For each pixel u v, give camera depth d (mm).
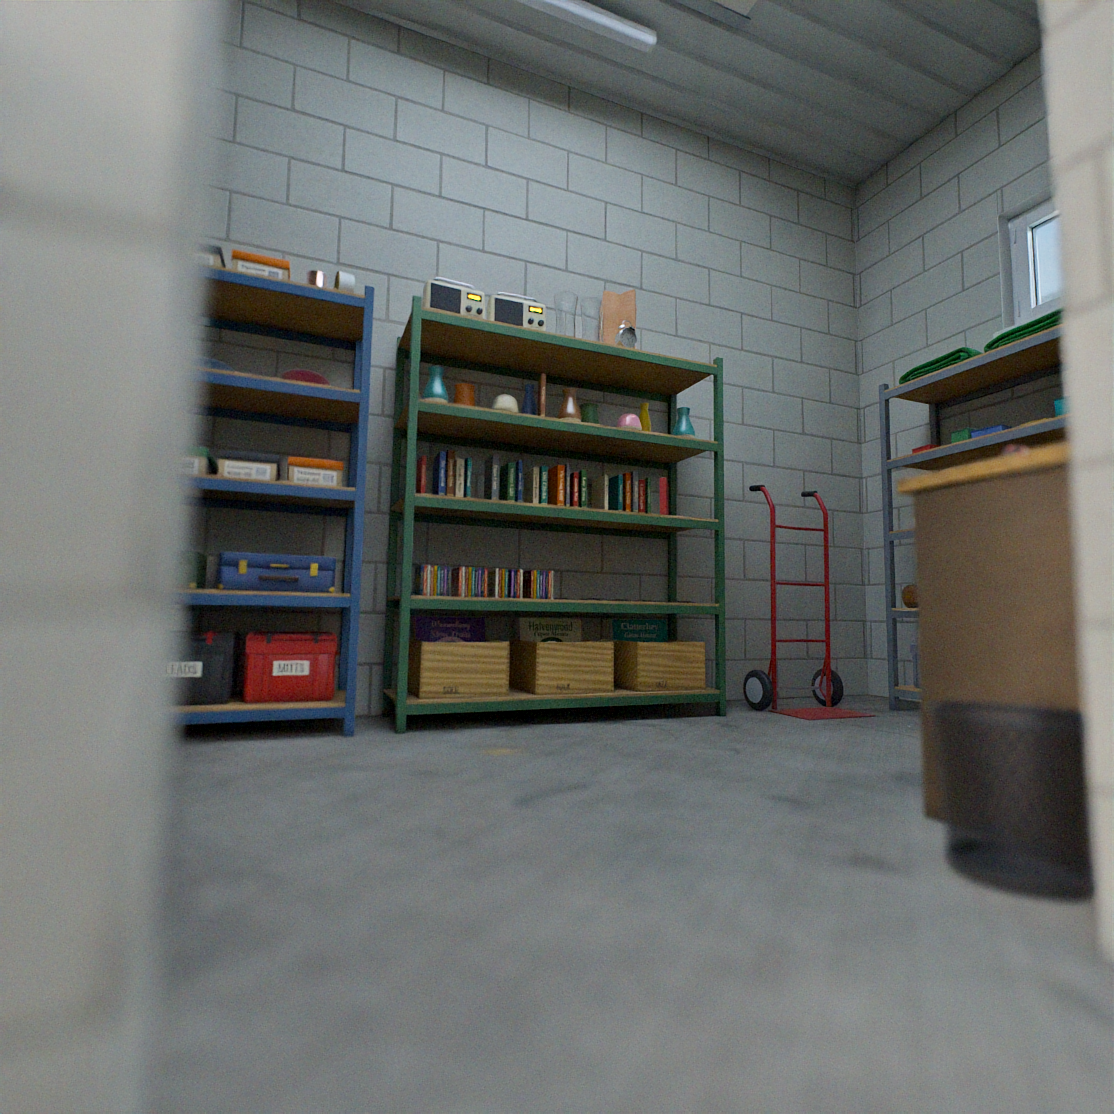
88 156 376
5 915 333
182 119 399
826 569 3301
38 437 356
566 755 2063
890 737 2480
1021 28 3058
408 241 3023
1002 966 836
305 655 2355
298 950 847
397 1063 637
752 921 950
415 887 1048
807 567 3791
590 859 1182
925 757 1477
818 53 3211
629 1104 589
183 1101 583
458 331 2750
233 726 2483
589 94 3479
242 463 2322
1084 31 928
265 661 2298
